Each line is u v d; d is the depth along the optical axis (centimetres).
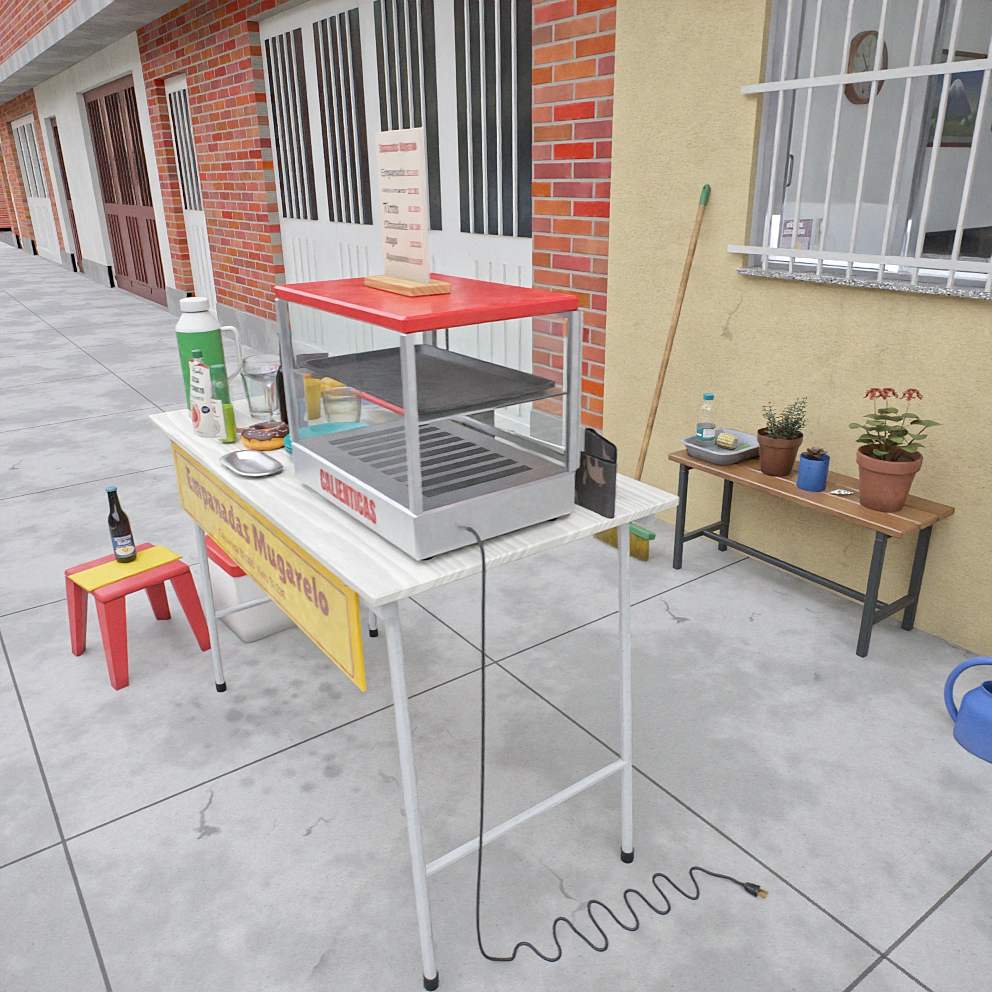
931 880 164.1
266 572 154.2
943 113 213.5
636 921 155.7
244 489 149.9
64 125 1079.9
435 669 236.7
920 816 180.3
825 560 275.4
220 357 190.3
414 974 146.7
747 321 279.2
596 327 340.5
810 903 159.5
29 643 253.5
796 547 283.8
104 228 1047.5
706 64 269.5
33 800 189.3
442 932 154.7
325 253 550.5
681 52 276.3
